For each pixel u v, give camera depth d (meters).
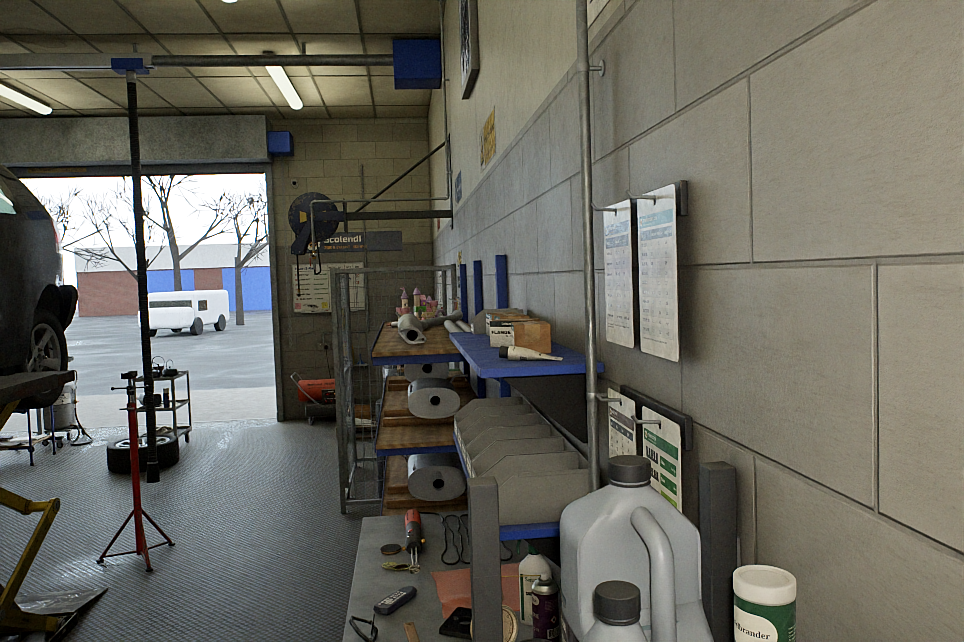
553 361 1.556
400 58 6.293
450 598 2.016
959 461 0.539
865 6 0.626
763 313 0.828
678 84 1.050
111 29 5.852
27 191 4.261
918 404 0.581
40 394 4.217
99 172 9.051
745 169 0.857
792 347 0.769
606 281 1.361
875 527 0.641
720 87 0.914
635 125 1.247
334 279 5.503
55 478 6.918
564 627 0.823
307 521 5.440
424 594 2.056
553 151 1.914
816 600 0.740
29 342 3.948
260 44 6.368
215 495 6.190
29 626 3.482
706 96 0.957
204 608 4.026
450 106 5.487
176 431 7.786
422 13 5.761
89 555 4.883
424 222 9.568
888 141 0.604
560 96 1.807
